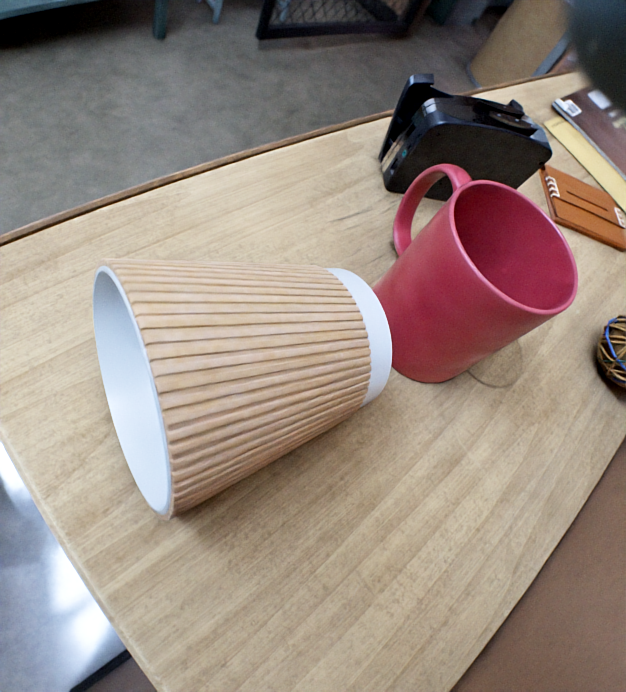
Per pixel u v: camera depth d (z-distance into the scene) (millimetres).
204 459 144
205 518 209
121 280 141
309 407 172
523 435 290
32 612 837
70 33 1552
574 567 238
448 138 291
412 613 220
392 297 254
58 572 886
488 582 240
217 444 145
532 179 427
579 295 373
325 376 175
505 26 2072
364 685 198
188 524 206
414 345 252
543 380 317
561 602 219
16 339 214
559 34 1927
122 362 214
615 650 164
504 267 270
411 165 316
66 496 194
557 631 201
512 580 245
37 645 813
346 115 1830
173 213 275
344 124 363
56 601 861
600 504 276
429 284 223
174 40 1707
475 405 288
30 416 202
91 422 211
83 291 236
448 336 232
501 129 287
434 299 223
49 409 207
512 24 2030
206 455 142
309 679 193
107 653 851
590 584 215
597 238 418
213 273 167
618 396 338
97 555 188
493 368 306
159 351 132
